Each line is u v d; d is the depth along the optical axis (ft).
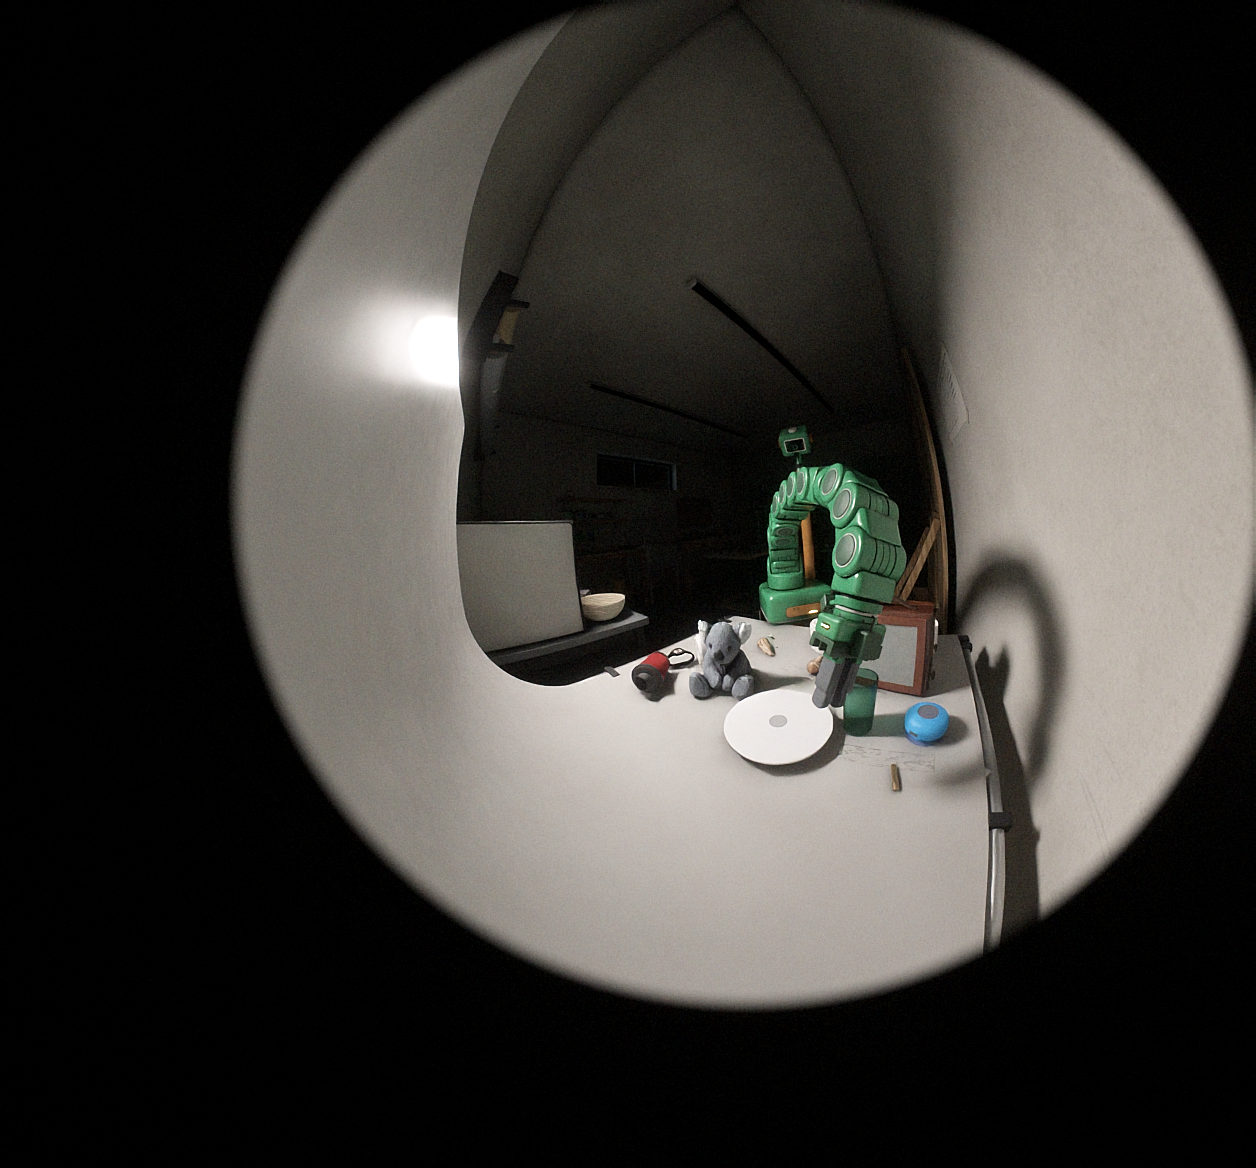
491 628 1.632
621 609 3.076
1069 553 0.639
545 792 0.453
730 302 5.235
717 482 18.898
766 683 1.871
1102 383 0.329
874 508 1.137
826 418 13.485
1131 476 0.271
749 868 0.366
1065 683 0.469
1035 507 0.980
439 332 0.401
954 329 1.668
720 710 1.537
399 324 0.180
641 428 12.543
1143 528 0.223
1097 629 0.372
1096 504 0.457
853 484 1.199
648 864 0.315
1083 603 0.493
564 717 1.173
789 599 3.170
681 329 6.003
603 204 2.265
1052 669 0.606
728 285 4.690
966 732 0.825
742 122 1.308
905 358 4.155
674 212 2.759
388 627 0.202
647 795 0.723
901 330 4.985
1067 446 0.614
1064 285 0.320
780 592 3.286
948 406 2.820
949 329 1.798
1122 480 0.313
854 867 0.314
